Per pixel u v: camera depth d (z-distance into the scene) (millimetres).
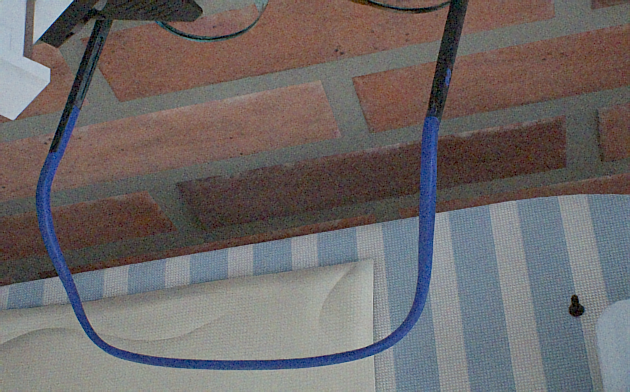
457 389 567
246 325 609
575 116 714
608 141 732
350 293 604
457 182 764
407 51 658
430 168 354
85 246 811
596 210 599
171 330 618
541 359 564
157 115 694
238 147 722
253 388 590
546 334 570
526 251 596
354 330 593
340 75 673
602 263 583
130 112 692
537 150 739
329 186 760
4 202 765
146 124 699
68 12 414
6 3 378
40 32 420
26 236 796
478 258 601
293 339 598
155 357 403
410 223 621
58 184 745
